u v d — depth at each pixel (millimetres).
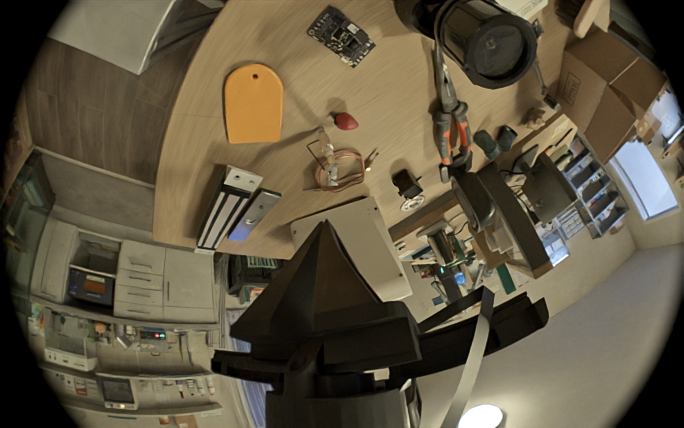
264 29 122
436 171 403
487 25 59
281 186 311
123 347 658
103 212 849
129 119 554
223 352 88
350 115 218
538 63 181
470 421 887
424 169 384
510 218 396
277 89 174
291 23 125
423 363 58
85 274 590
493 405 1025
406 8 115
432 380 2330
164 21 83
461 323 59
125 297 809
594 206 1709
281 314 71
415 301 3831
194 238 353
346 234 367
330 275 75
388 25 145
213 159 223
